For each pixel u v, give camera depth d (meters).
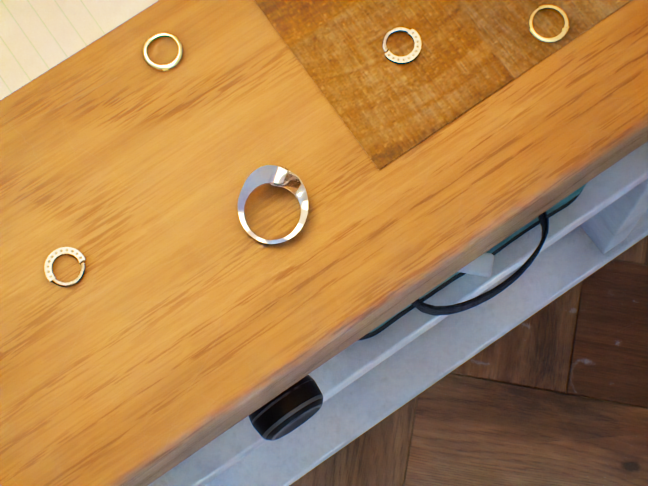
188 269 0.431
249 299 0.428
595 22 0.449
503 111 0.442
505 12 0.450
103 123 0.443
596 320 1.178
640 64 0.445
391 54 0.445
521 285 1.099
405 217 0.434
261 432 0.523
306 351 0.425
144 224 0.435
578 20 0.449
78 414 0.421
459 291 0.863
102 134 0.442
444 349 1.087
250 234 0.430
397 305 0.444
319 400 0.524
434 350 1.087
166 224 0.435
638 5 0.450
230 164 0.439
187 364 0.424
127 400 0.421
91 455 0.418
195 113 0.443
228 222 0.435
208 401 0.421
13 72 0.447
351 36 0.448
